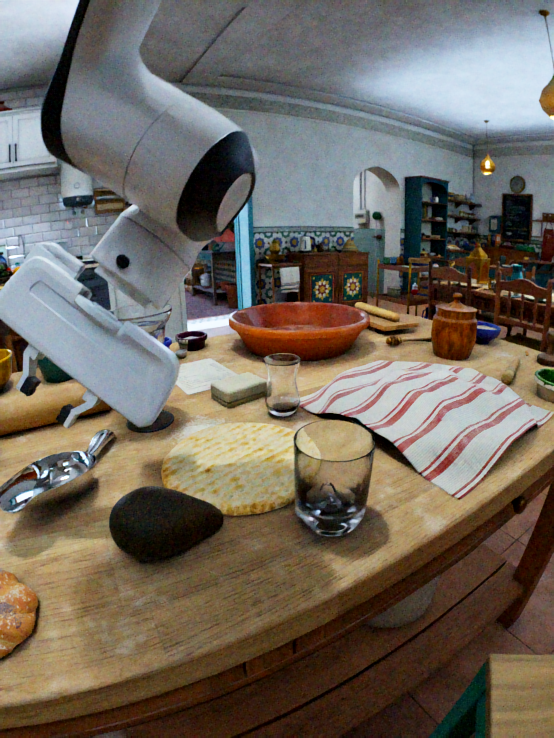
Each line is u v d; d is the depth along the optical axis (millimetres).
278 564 329
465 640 779
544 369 658
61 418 342
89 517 387
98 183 3668
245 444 511
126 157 232
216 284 6571
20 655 221
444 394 552
